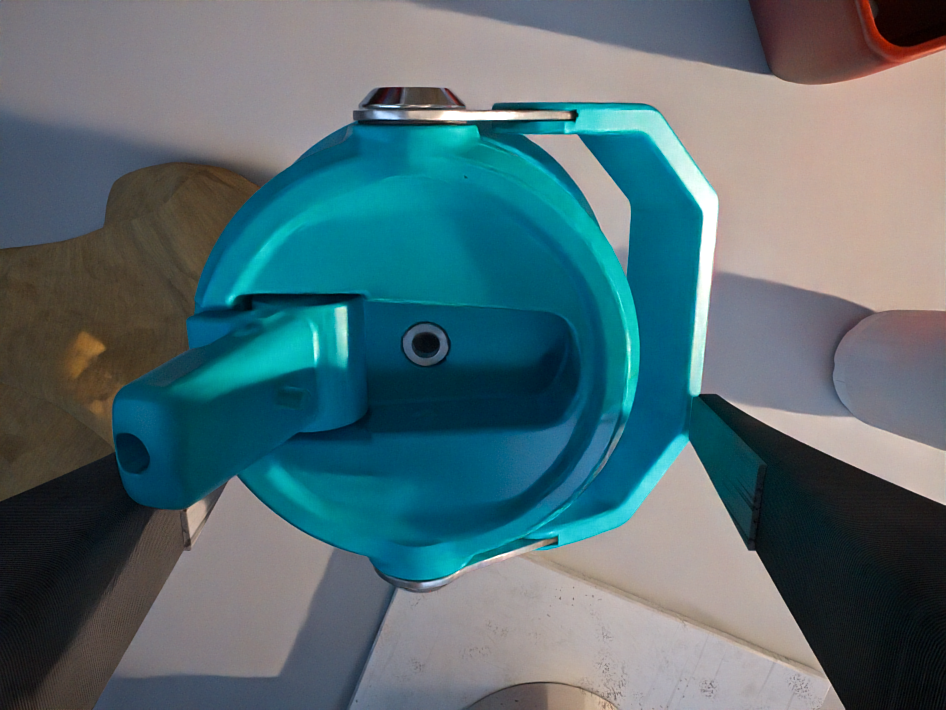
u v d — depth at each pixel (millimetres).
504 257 106
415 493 117
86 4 457
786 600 101
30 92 462
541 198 102
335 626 474
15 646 70
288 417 104
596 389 111
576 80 448
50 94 462
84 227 466
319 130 456
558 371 125
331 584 473
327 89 454
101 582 86
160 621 479
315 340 109
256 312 107
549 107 111
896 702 75
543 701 442
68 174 464
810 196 447
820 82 354
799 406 454
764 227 449
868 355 401
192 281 398
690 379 140
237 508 472
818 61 333
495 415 119
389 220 104
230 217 404
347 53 453
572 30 447
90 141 462
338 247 106
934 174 443
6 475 470
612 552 464
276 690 478
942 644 68
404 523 118
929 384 341
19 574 76
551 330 123
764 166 447
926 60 439
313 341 109
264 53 455
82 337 437
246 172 459
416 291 108
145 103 459
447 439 115
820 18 315
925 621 71
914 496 95
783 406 455
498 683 458
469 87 451
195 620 478
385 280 107
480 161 101
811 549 93
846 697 84
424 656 459
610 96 448
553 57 448
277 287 107
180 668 480
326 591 473
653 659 453
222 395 88
